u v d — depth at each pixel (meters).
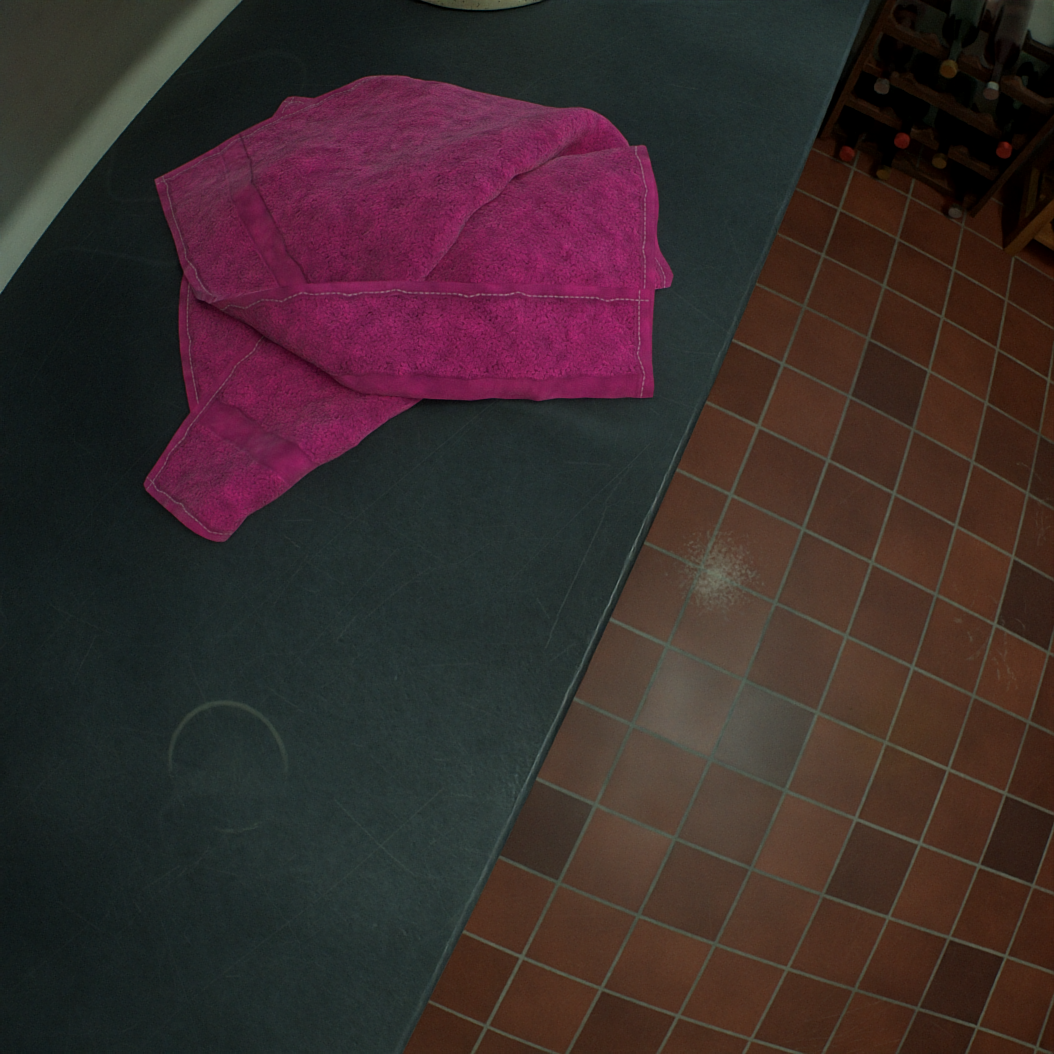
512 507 0.357
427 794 0.325
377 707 0.332
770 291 1.415
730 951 1.127
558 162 0.371
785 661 1.247
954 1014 1.106
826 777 1.204
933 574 1.297
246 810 0.317
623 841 1.165
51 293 0.373
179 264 0.380
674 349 0.381
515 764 0.330
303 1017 0.295
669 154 0.412
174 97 0.411
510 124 0.357
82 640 0.330
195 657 0.332
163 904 0.303
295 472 0.339
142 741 0.321
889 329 1.411
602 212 0.361
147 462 0.353
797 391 1.364
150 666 0.329
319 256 0.354
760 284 1.415
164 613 0.336
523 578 0.350
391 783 0.325
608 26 0.439
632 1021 1.092
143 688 0.327
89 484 0.348
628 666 1.232
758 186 0.410
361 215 0.348
